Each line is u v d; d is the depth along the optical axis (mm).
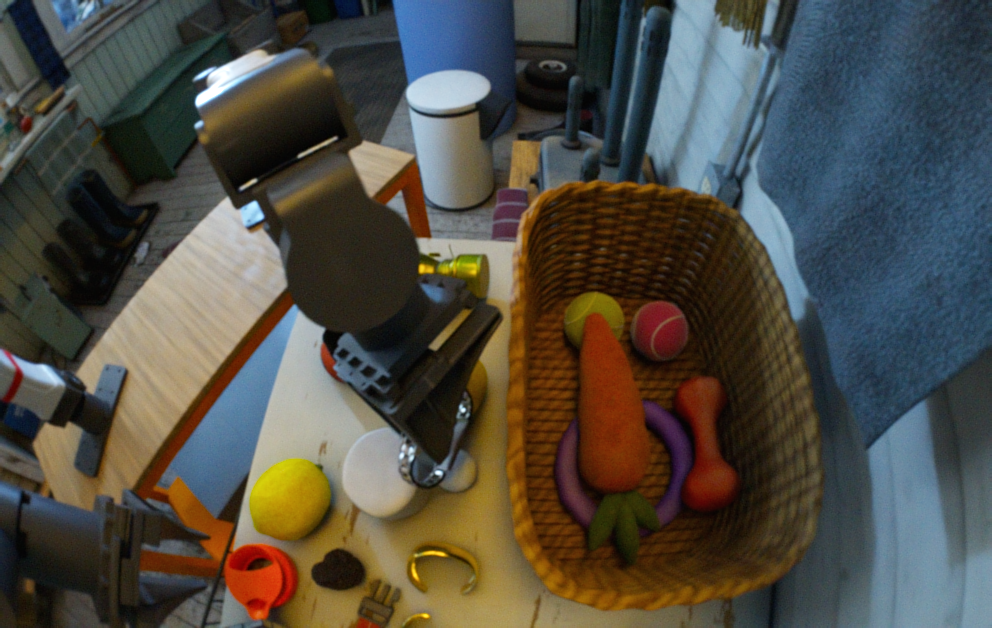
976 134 64
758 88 389
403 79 2076
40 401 371
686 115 717
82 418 481
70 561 143
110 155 1693
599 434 350
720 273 400
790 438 272
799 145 212
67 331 1256
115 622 142
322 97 193
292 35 2581
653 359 433
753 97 404
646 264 457
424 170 1405
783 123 222
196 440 873
